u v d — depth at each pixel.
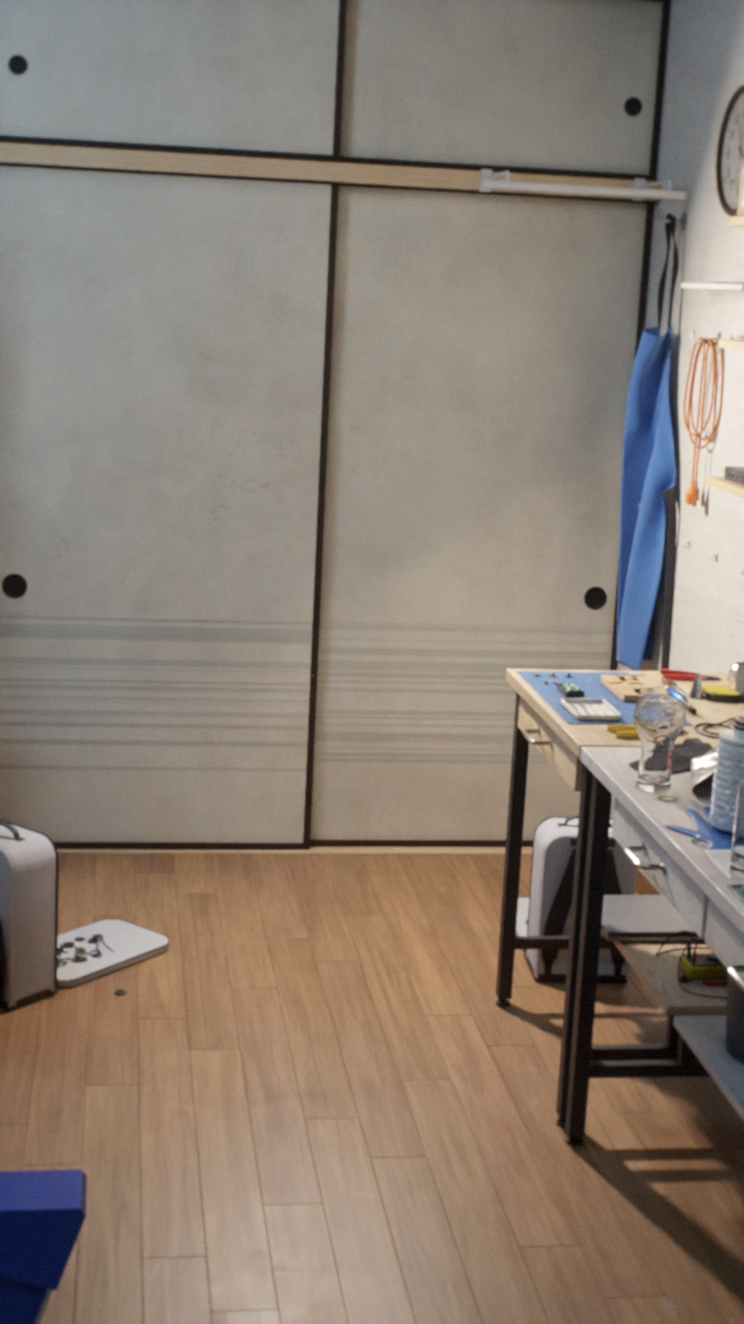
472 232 4.487
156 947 3.963
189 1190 2.960
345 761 4.740
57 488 4.453
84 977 3.789
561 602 4.728
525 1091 3.388
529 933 3.999
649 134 4.496
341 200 4.426
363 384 4.532
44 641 4.531
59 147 4.258
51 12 4.212
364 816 4.781
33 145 4.249
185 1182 2.985
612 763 2.964
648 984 3.337
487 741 4.783
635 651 4.425
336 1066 3.455
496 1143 3.176
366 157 4.412
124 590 4.531
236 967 3.925
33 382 4.390
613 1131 3.243
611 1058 3.235
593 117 4.468
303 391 4.486
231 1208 2.909
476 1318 2.633
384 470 4.587
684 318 4.278
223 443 4.486
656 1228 2.913
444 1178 3.042
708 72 4.137
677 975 3.314
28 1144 3.088
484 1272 2.757
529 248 4.516
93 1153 3.068
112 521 4.490
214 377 4.448
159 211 4.344
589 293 4.562
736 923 2.286
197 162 4.309
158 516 4.503
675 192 4.217
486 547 4.668
